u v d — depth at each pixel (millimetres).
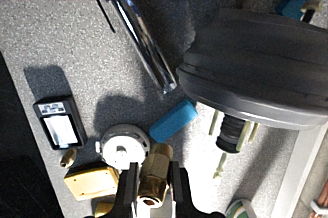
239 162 491
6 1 326
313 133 412
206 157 481
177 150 470
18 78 383
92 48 361
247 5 336
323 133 398
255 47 190
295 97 183
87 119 427
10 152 1549
